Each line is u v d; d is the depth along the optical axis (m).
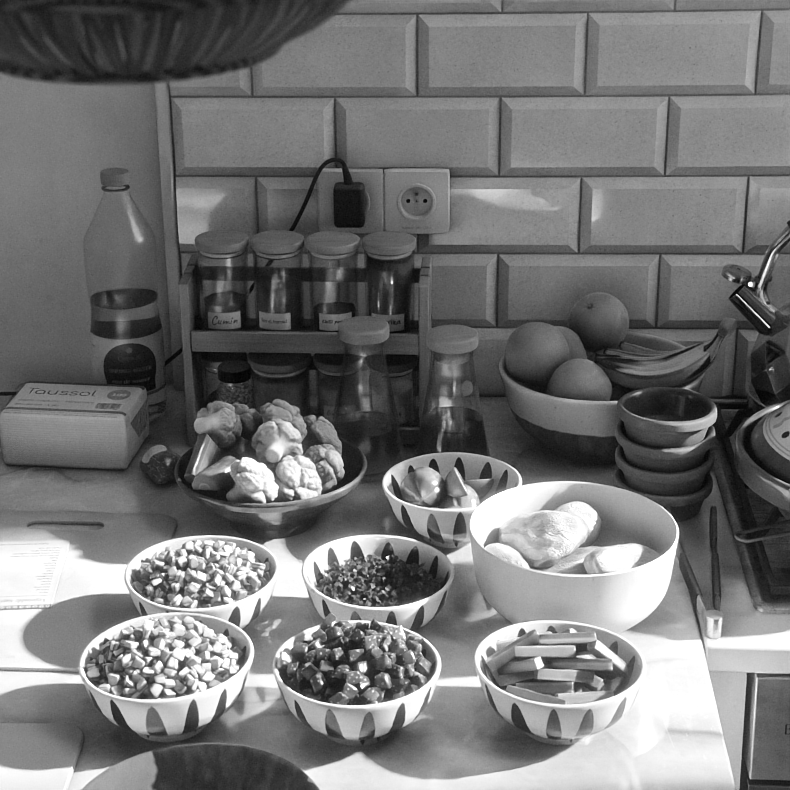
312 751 1.586
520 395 2.095
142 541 1.950
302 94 2.190
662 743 1.593
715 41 2.136
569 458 2.137
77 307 2.345
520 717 1.551
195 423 1.961
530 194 2.219
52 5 0.490
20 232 2.309
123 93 2.231
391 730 1.560
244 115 2.198
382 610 1.687
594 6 2.131
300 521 1.945
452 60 2.160
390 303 2.126
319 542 1.952
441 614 1.805
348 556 1.817
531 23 2.139
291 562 1.910
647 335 2.237
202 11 0.502
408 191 2.222
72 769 1.557
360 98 2.190
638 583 1.682
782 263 2.239
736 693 1.787
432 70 2.165
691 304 2.264
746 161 2.190
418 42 2.160
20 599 1.834
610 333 2.187
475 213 2.232
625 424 1.969
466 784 1.538
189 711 1.551
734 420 2.138
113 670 1.578
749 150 2.184
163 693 1.557
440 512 1.874
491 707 1.648
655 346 2.230
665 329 2.286
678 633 1.767
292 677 1.584
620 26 2.135
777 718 1.770
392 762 1.569
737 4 2.122
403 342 2.117
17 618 1.801
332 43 2.159
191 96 2.200
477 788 1.533
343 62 2.167
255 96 2.196
